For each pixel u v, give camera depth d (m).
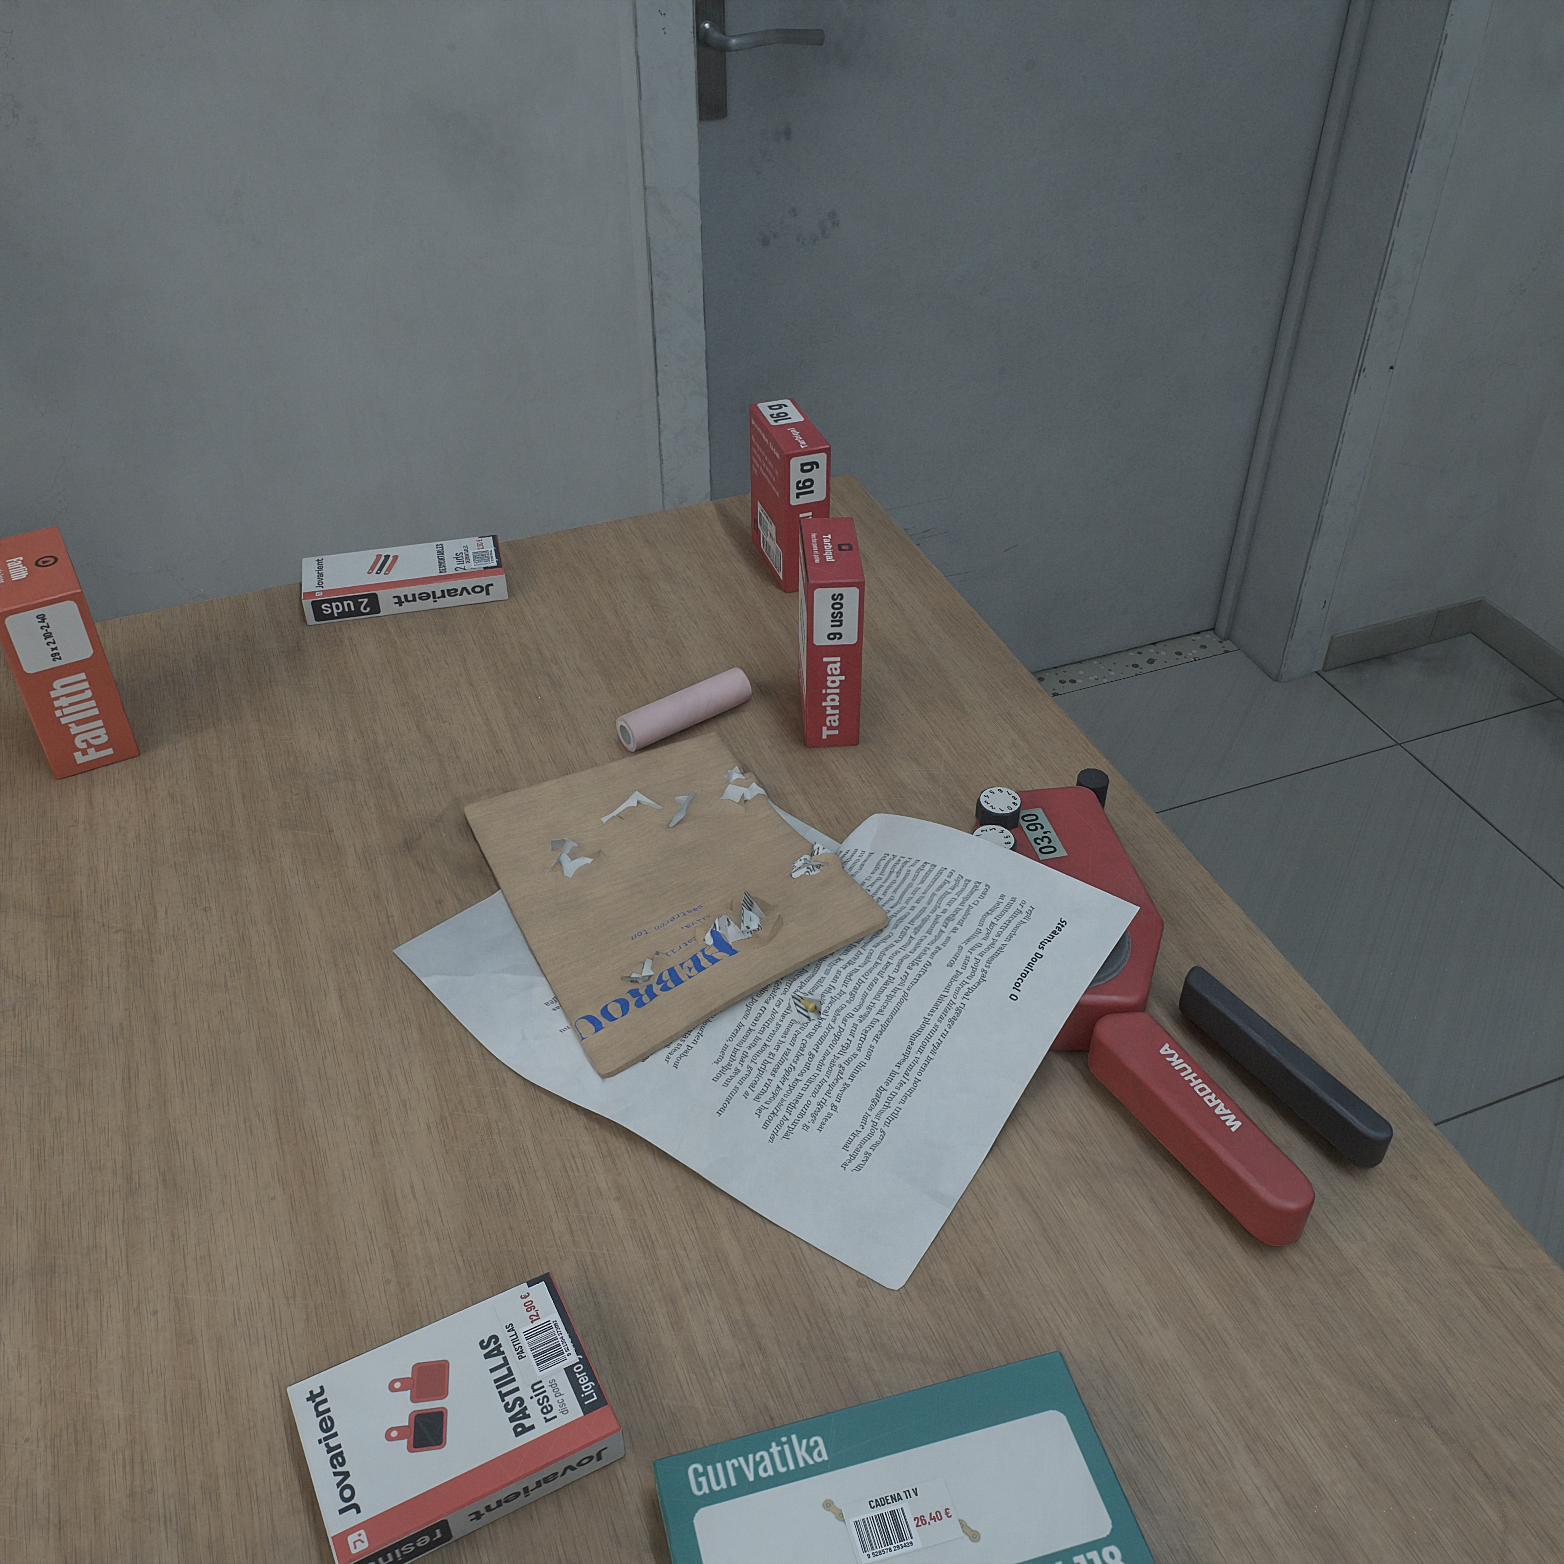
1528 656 2.444
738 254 1.830
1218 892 0.755
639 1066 0.657
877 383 2.013
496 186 1.520
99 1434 0.542
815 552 0.798
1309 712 2.383
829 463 0.919
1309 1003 0.698
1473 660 2.490
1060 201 1.952
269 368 1.545
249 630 0.938
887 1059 0.657
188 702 0.881
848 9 1.704
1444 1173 0.626
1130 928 0.686
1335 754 2.302
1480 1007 1.908
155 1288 0.587
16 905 0.751
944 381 2.051
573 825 0.790
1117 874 0.714
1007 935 0.675
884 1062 0.657
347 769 0.833
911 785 0.820
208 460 1.578
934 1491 0.503
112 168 1.383
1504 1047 1.857
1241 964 0.718
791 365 1.949
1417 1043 1.863
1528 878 2.089
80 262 1.420
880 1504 0.500
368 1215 0.612
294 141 1.426
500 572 0.952
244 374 1.539
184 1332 0.573
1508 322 2.158
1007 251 1.967
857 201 1.847
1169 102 1.925
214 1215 0.612
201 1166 0.631
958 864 0.707
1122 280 2.060
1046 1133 0.642
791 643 0.925
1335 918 2.030
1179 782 2.251
